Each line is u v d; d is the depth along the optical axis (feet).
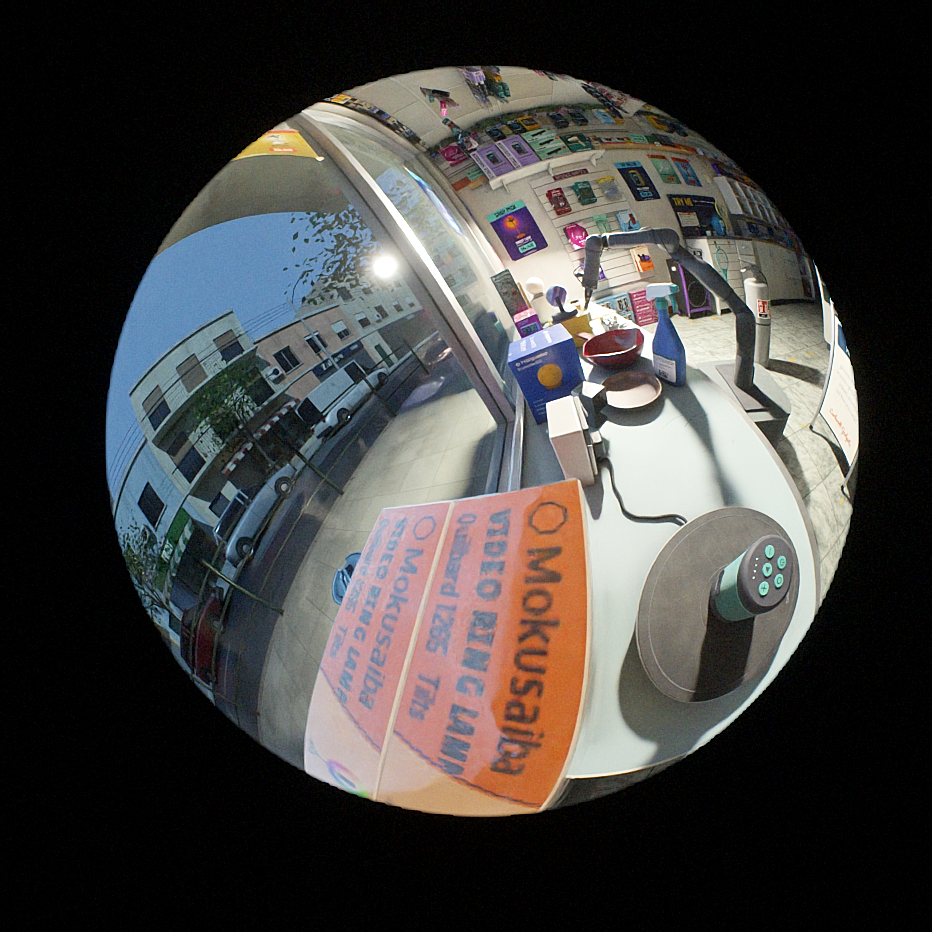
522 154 2.713
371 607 0.286
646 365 1.814
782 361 1.649
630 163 2.069
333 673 0.188
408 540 0.374
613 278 5.495
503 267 5.772
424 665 0.183
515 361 1.664
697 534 0.626
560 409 1.236
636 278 5.219
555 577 0.214
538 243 5.327
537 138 2.108
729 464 0.787
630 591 0.745
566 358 1.575
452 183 4.060
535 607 0.198
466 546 0.308
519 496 0.331
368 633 0.245
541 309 4.451
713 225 2.259
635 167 2.124
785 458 1.164
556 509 0.281
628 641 0.574
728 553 0.469
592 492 1.263
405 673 0.180
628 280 5.369
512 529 0.293
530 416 2.210
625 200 3.339
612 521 1.059
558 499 0.291
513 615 0.201
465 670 0.165
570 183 3.482
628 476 1.193
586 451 1.118
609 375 2.022
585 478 1.263
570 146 2.113
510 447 2.173
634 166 2.106
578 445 1.097
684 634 0.384
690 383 1.342
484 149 2.689
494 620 0.205
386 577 0.327
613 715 0.313
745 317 1.036
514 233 5.222
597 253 2.009
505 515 0.317
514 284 2.530
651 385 1.571
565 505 0.278
